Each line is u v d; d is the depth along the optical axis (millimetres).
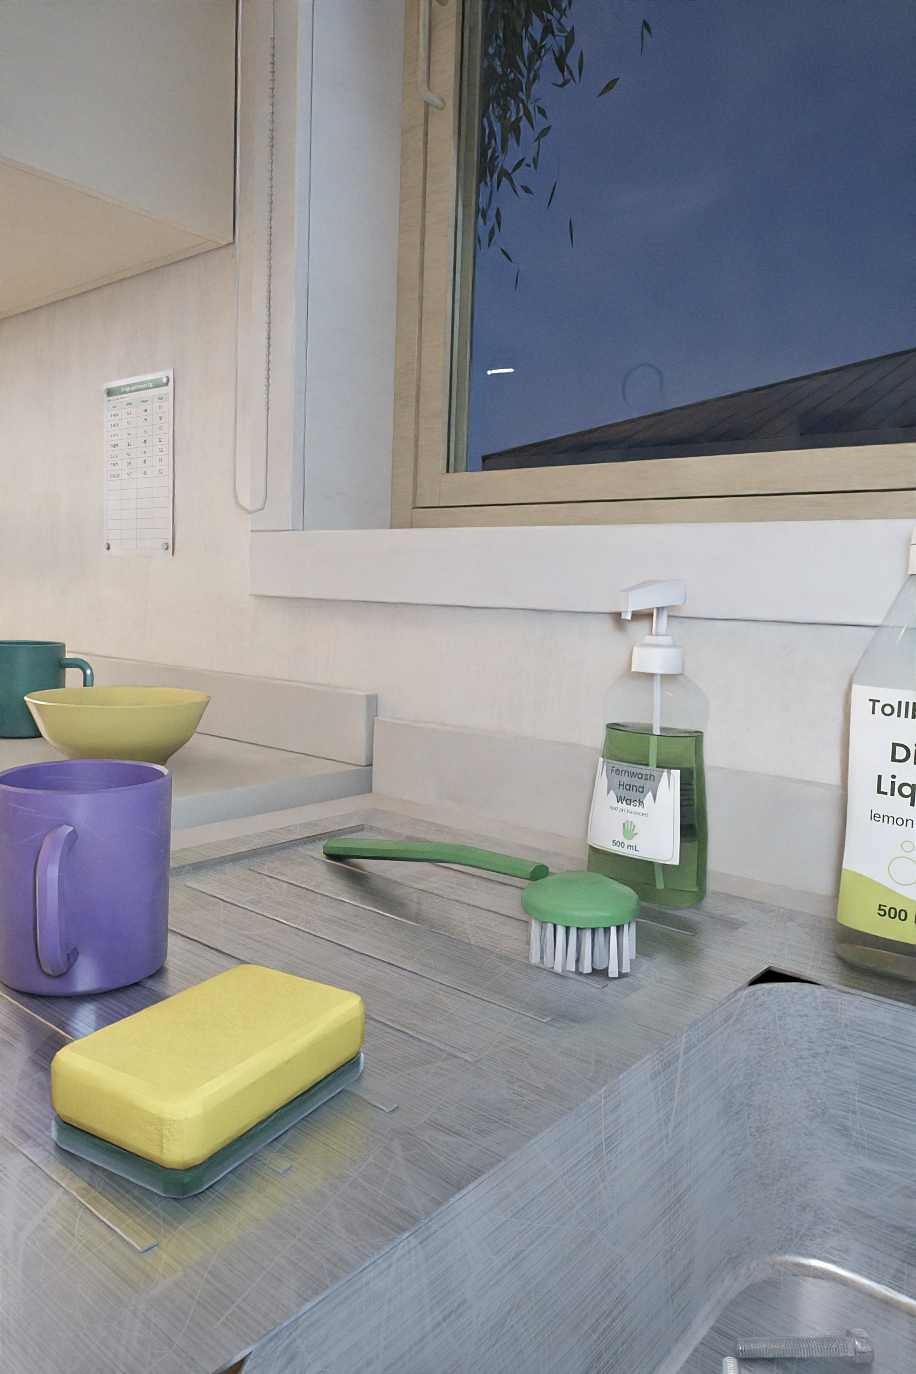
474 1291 298
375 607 888
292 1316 240
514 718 792
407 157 993
